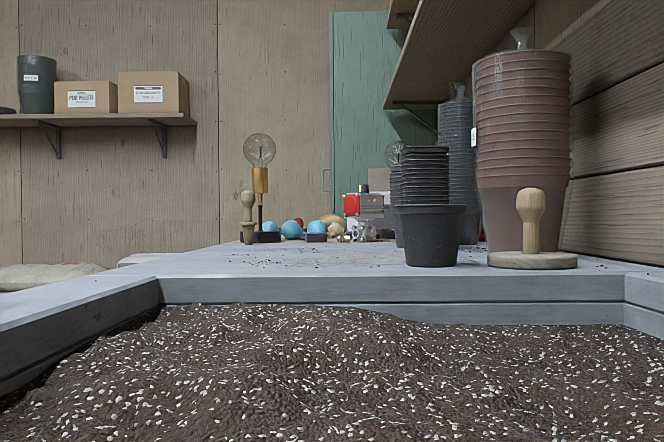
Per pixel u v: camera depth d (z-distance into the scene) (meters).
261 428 0.339
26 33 3.490
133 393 0.392
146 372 0.435
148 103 3.213
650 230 0.811
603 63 0.953
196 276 0.741
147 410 0.369
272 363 0.452
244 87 3.482
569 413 0.412
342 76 2.738
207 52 3.481
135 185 3.495
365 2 3.469
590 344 0.635
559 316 0.735
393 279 0.737
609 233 0.936
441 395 0.437
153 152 3.491
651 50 0.805
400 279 0.737
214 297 0.740
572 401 0.429
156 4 3.480
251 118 3.484
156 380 0.418
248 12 3.476
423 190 1.139
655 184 0.797
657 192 0.793
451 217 0.805
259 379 0.386
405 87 2.230
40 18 3.488
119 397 0.388
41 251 3.504
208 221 3.493
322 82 3.477
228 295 0.739
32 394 0.405
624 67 0.882
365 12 2.733
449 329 0.698
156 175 3.493
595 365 0.543
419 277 0.737
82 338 0.521
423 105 2.599
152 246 3.498
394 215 1.297
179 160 3.490
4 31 3.491
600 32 0.963
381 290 0.738
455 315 0.736
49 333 0.463
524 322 0.735
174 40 3.482
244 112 3.483
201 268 0.828
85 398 0.394
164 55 3.484
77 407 0.381
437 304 0.737
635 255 0.854
